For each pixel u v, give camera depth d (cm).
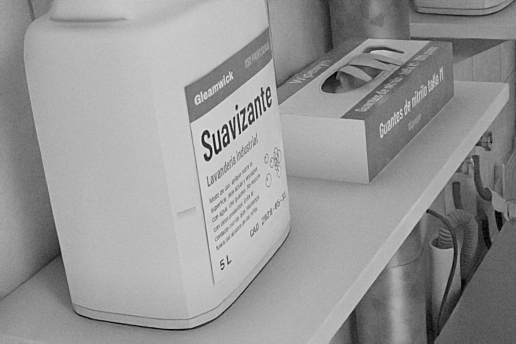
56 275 84.1
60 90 68.8
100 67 66.8
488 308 164.4
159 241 71.0
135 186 69.6
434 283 175.1
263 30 78.4
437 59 106.4
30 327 76.9
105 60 66.5
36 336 75.6
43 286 82.6
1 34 79.2
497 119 216.2
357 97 97.0
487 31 136.5
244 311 75.6
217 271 73.6
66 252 75.0
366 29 125.6
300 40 127.0
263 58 78.1
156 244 71.1
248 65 75.7
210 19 70.3
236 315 75.2
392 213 87.8
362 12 124.8
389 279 139.1
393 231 84.8
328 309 74.6
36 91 70.0
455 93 113.3
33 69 69.4
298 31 126.3
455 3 140.5
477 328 159.5
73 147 70.3
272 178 81.0
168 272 71.9
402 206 88.8
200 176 70.4
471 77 196.1
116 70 66.5
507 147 226.3
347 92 98.6
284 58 123.4
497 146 218.2
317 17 130.9
